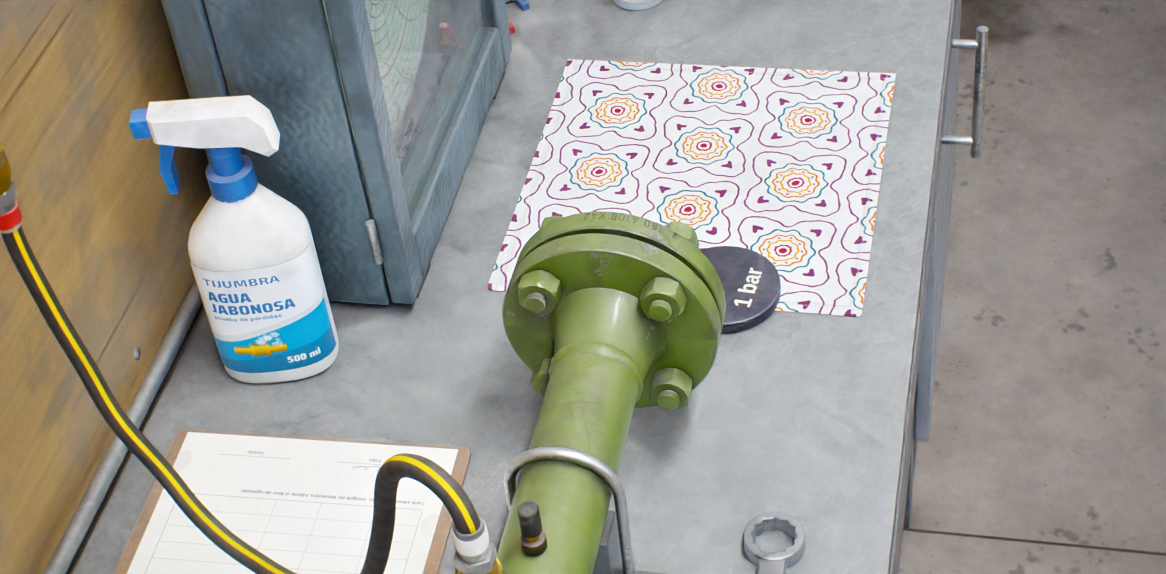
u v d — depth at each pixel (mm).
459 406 1409
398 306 1498
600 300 1272
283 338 1413
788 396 1384
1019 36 3113
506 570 1122
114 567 1326
